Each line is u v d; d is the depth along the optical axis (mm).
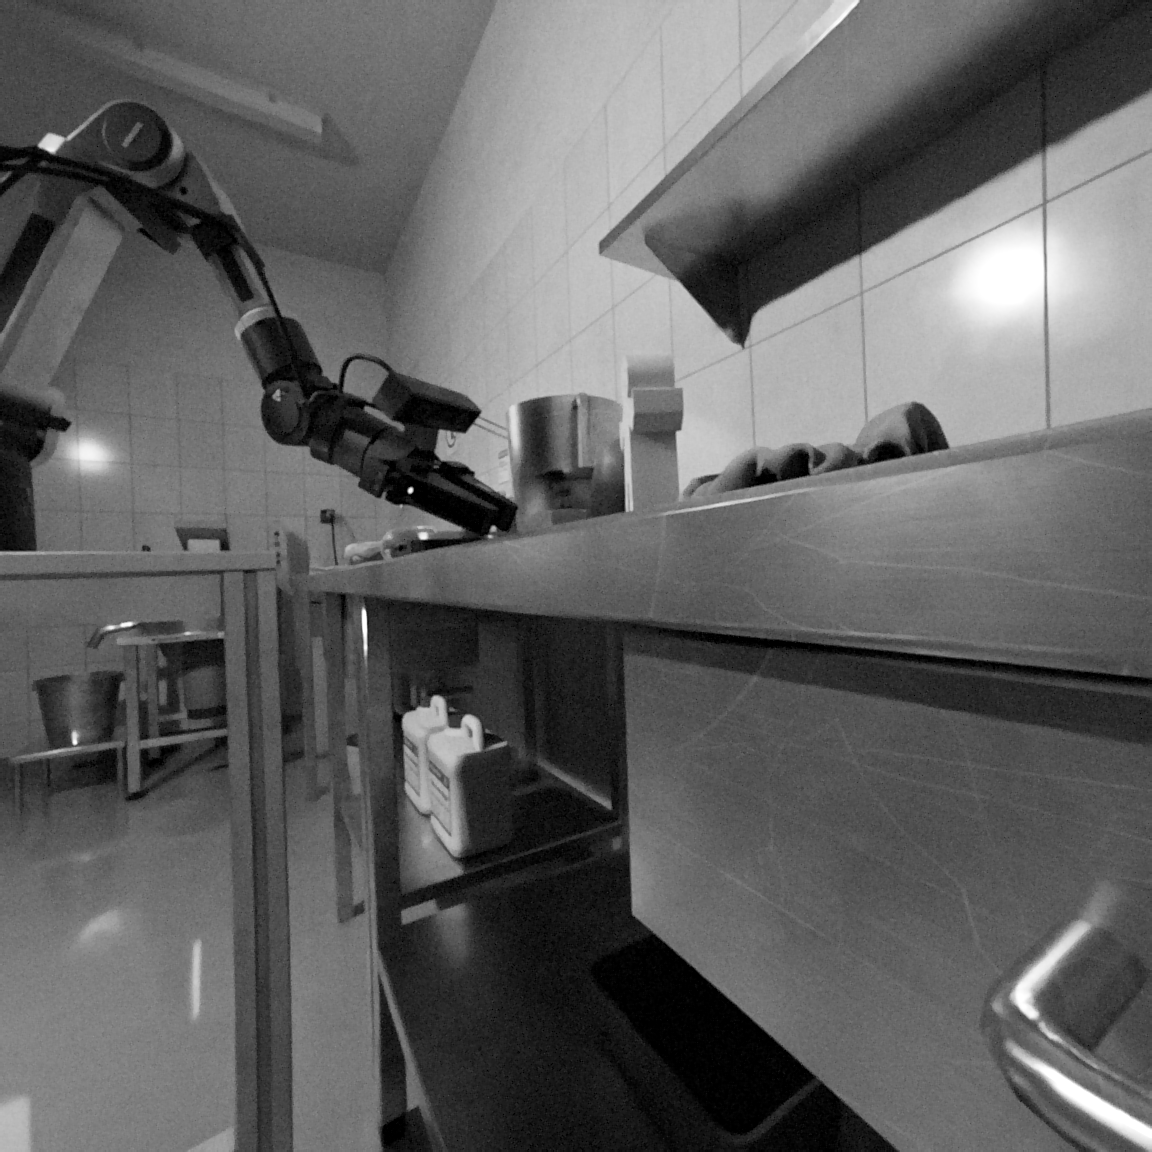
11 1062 982
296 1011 1058
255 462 2978
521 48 1653
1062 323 578
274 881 444
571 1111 549
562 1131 530
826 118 637
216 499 2880
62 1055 991
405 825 1198
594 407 613
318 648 2556
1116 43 541
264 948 446
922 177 692
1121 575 79
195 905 1421
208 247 477
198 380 2850
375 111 2189
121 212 495
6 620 364
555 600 227
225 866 1610
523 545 252
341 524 3202
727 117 649
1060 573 84
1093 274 558
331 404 470
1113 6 526
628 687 217
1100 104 552
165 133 455
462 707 2306
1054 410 585
